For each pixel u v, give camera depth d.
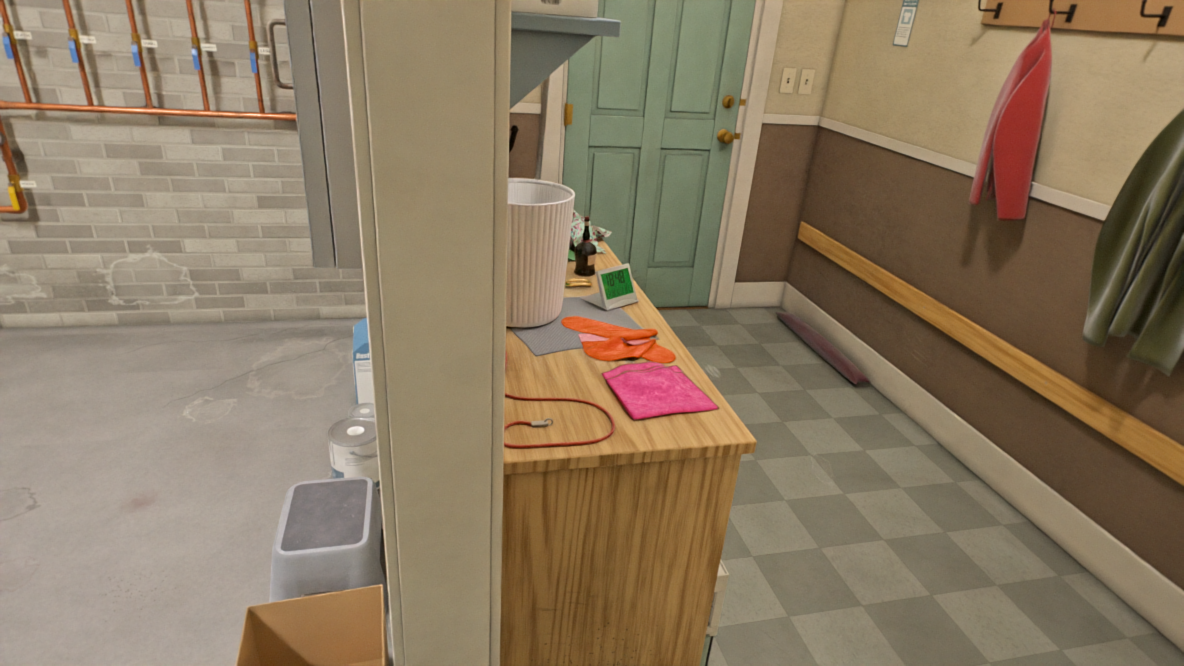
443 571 0.940
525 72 0.910
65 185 2.813
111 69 2.677
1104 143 2.047
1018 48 2.324
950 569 2.097
